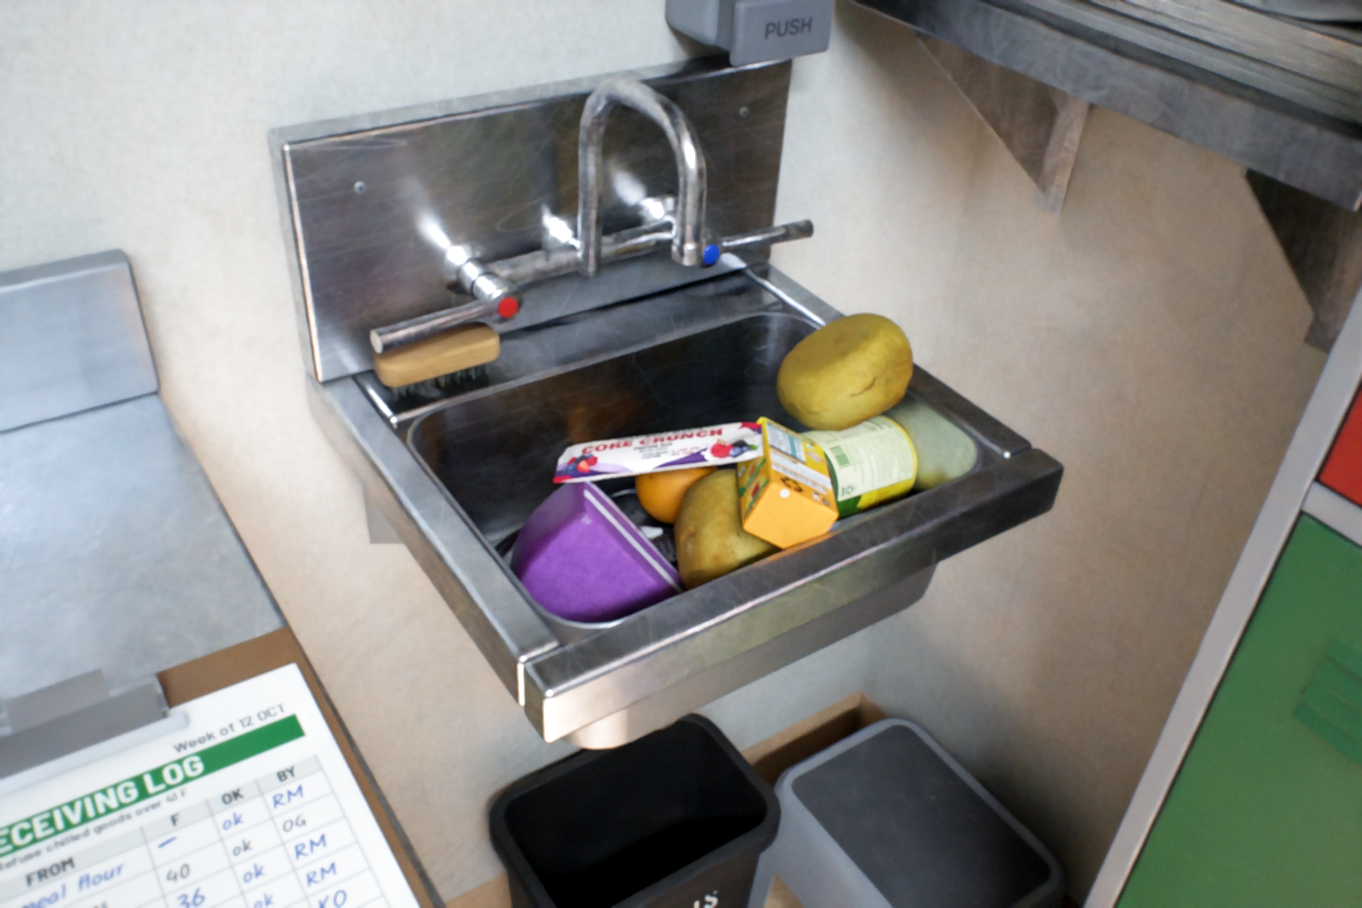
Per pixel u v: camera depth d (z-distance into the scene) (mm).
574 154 905
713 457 827
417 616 1122
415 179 841
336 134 794
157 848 526
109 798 546
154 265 806
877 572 786
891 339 883
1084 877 1415
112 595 658
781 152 1024
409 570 1086
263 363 891
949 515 804
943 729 1565
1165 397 1115
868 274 1229
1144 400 1136
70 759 557
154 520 711
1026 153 1098
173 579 671
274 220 837
